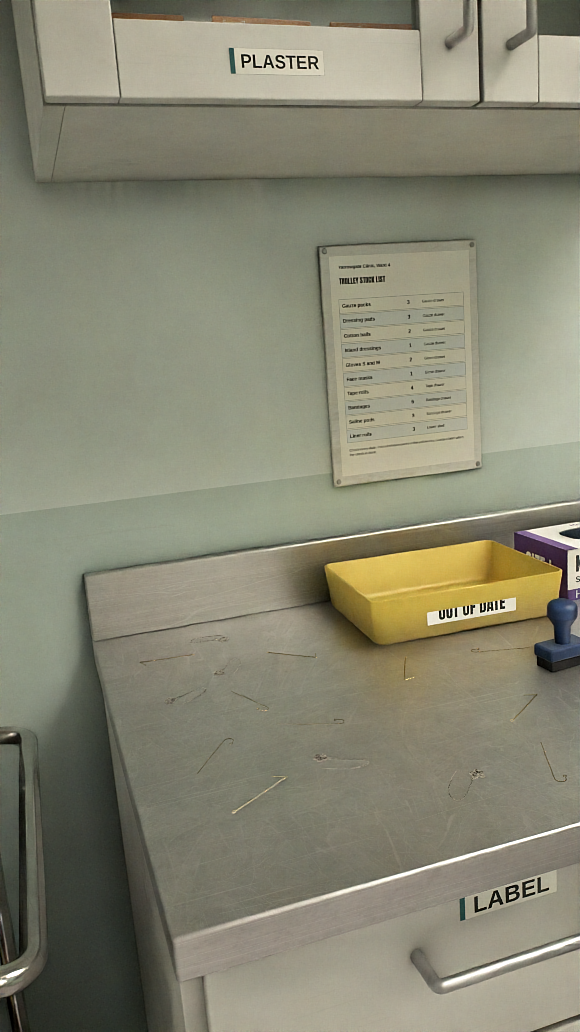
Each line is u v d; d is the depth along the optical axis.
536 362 1.234
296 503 1.156
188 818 0.661
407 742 0.757
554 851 0.612
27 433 1.029
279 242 1.083
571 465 1.287
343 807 0.660
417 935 0.614
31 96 0.813
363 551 1.180
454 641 0.991
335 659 0.964
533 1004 0.663
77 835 1.145
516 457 1.253
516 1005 0.658
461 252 1.157
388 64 0.745
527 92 0.791
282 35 0.712
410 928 0.611
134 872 0.966
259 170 1.003
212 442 1.103
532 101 0.795
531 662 0.913
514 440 1.247
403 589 1.178
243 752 0.761
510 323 1.209
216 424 1.101
